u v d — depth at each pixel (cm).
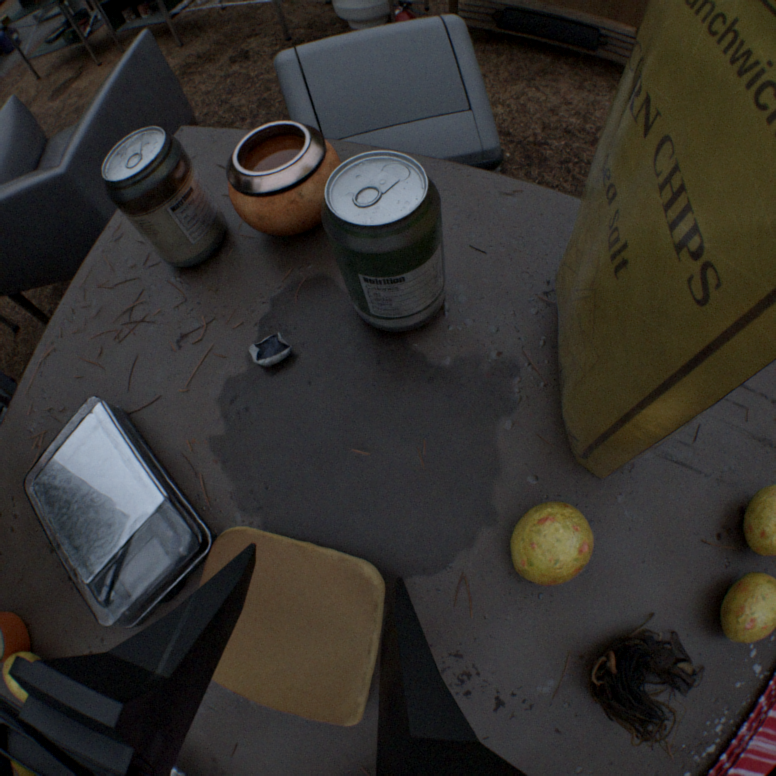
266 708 27.8
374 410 33.9
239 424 35.0
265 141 35.4
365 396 34.4
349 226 25.0
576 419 26.5
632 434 22.0
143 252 42.3
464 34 71.2
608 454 26.1
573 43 163.8
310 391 35.1
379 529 31.2
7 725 7.0
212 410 35.7
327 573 26.5
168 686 9.1
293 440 34.0
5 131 119.1
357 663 24.6
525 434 31.9
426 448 32.5
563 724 24.7
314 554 26.9
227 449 34.5
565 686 25.7
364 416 33.9
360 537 31.2
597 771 22.7
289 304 37.7
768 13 7.0
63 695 6.6
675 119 13.4
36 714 7.1
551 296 34.9
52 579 32.8
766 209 9.2
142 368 37.9
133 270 41.8
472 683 26.8
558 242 36.3
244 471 33.8
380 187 25.4
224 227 39.7
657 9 13.5
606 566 28.0
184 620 10.8
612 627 26.5
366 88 75.1
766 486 27.3
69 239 113.5
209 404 35.9
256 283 38.9
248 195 33.3
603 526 29.0
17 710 7.4
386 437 33.2
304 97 75.0
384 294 29.7
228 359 36.9
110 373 38.3
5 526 35.0
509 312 34.9
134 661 9.1
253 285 38.9
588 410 24.7
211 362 37.1
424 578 29.7
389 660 12.3
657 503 28.8
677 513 28.3
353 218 25.0
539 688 26.0
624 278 18.4
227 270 39.8
